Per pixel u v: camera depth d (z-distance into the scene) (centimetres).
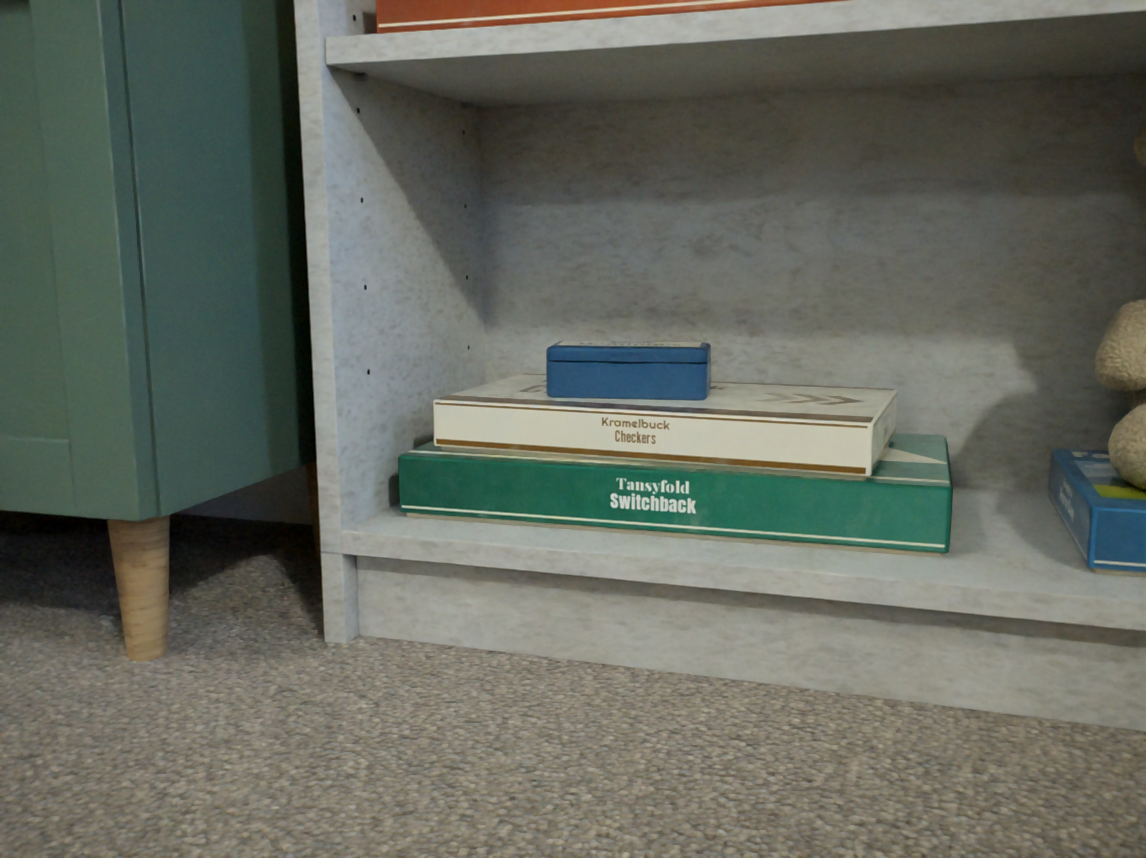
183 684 77.0
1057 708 70.4
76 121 68.4
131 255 70.0
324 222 78.8
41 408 73.9
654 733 68.8
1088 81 87.4
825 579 71.6
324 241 79.0
